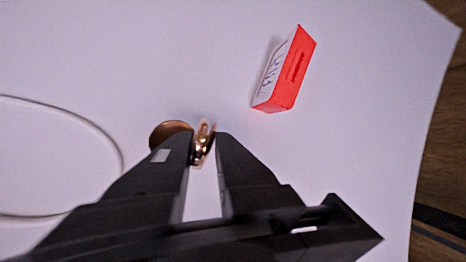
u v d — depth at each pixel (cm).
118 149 18.8
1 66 16.0
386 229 36.4
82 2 17.7
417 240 101.8
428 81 40.4
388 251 36.5
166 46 20.4
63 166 17.3
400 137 37.9
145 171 7.2
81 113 17.7
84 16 17.7
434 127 108.2
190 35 21.4
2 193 16.2
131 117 19.2
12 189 16.3
